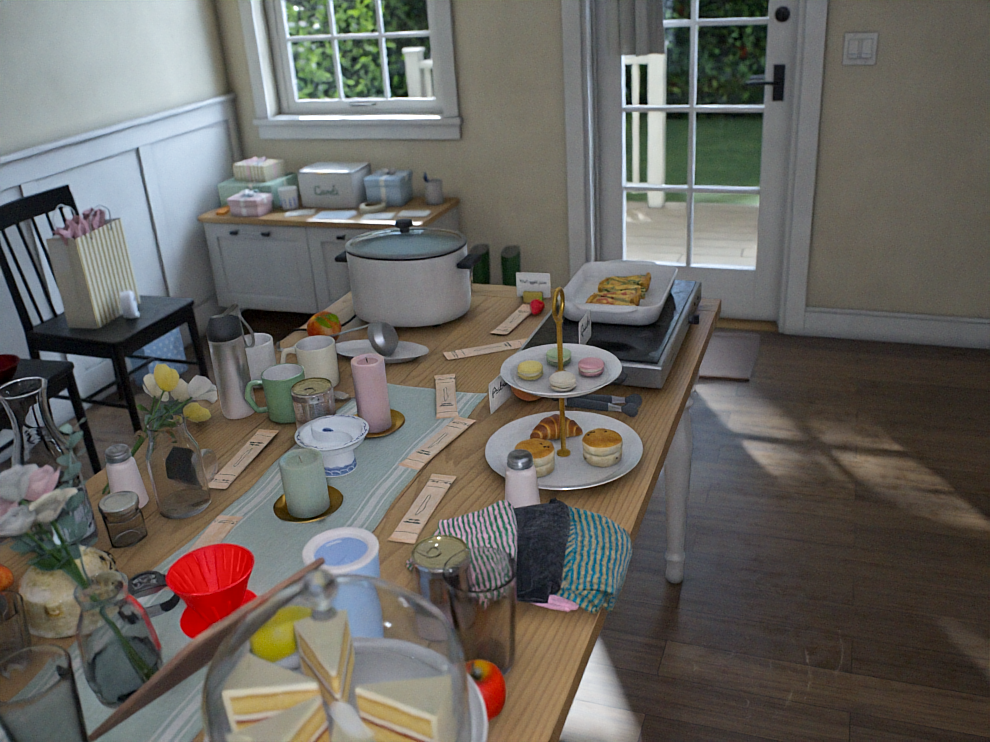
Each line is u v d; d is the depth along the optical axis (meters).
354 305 2.220
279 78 4.337
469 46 3.868
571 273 4.117
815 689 2.062
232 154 4.406
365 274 2.133
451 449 1.639
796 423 3.187
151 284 3.959
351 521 1.446
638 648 2.222
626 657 2.197
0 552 1.425
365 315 2.187
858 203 3.596
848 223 3.640
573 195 3.964
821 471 2.895
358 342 2.086
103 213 3.225
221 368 1.754
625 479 1.512
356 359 1.683
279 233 4.033
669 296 2.087
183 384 1.746
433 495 1.494
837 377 3.493
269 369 1.782
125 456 1.478
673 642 2.234
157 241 3.964
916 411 3.210
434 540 1.201
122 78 3.690
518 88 3.871
